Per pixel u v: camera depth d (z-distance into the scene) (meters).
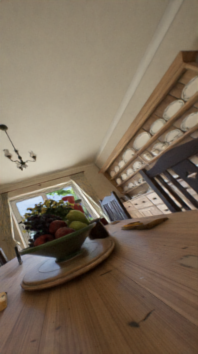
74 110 1.950
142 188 2.727
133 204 2.629
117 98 2.027
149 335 0.102
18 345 0.142
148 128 1.984
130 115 2.185
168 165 0.564
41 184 3.546
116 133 2.667
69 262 0.312
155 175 0.648
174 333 0.097
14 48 1.116
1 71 1.228
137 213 2.676
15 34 1.044
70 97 1.729
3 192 3.329
